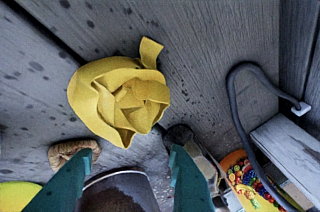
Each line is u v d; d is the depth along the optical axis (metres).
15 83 0.111
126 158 0.210
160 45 0.131
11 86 0.111
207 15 0.132
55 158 0.148
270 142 0.277
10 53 0.100
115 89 0.130
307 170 0.238
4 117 0.122
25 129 0.134
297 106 0.262
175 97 0.175
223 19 0.139
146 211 0.186
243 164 0.309
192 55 0.150
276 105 0.277
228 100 0.215
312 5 0.164
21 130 0.133
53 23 0.099
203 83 0.178
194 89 0.179
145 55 0.126
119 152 0.197
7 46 0.097
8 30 0.093
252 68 0.181
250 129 0.297
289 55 0.233
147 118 0.135
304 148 0.252
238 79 0.196
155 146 0.218
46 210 0.052
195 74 0.166
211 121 0.231
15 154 0.145
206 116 0.219
